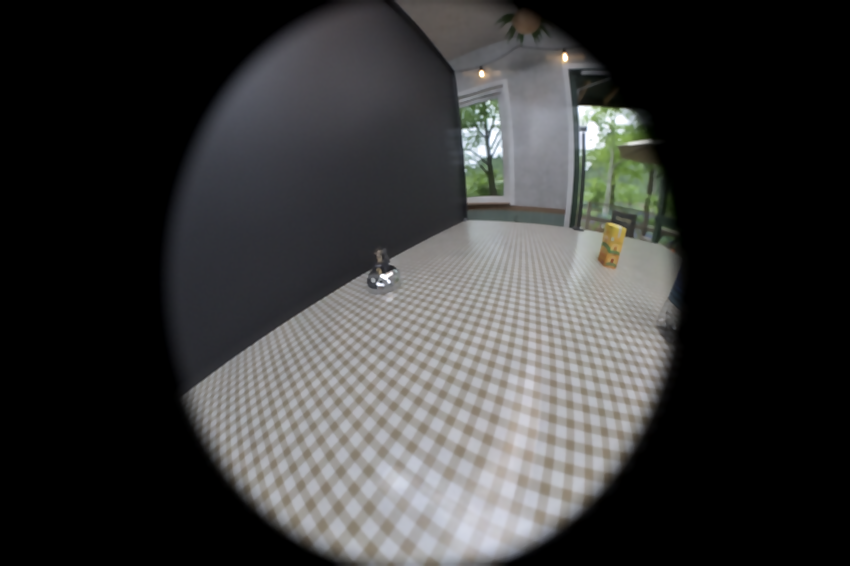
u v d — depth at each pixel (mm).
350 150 330
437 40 762
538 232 625
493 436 96
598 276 250
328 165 295
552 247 439
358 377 162
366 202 405
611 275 241
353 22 192
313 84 203
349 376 164
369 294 330
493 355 165
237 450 69
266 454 77
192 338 115
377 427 115
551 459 67
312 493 63
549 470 61
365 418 122
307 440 98
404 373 164
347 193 352
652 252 292
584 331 153
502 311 227
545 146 963
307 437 101
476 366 158
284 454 82
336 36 184
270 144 184
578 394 97
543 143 962
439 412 123
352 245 393
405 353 188
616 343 118
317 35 154
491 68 876
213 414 87
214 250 145
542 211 1202
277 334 236
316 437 102
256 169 178
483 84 989
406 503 65
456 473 79
